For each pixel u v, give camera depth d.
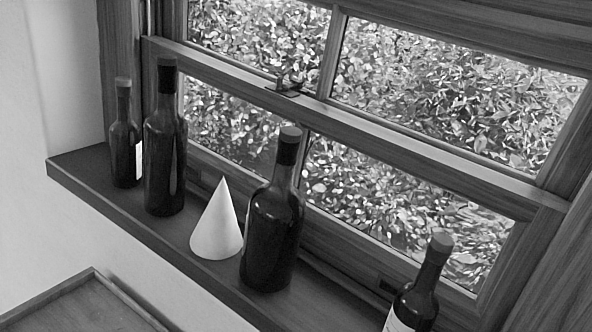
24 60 0.844
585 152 0.531
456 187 0.581
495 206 0.559
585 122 0.522
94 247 0.938
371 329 0.664
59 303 0.850
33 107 0.888
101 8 0.870
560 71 0.530
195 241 0.742
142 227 0.784
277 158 0.607
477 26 0.555
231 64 0.832
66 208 0.954
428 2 0.502
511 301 0.589
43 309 0.834
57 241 1.042
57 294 0.857
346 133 0.655
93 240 0.930
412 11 0.595
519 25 0.457
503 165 0.612
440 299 0.652
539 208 0.530
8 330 0.792
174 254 0.751
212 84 0.801
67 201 0.940
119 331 0.815
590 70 0.507
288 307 0.672
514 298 0.585
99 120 0.999
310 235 0.769
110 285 0.887
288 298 0.688
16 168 1.038
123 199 0.842
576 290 0.514
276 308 0.666
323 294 0.709
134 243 0.832
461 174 0.572
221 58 0.847
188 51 0.837
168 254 0.762
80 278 0.889
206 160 0.879
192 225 0.806
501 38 0.543
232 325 0.725
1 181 1.116
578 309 0.520
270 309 0.662
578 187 0.537
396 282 0.688
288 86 0.724
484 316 0.619
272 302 0.675
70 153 0.956
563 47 0.511
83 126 0.971
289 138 0.583
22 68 0.859
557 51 0.515
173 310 0.826
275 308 0.665
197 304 0.769
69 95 0.915
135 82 0.893
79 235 0.961
